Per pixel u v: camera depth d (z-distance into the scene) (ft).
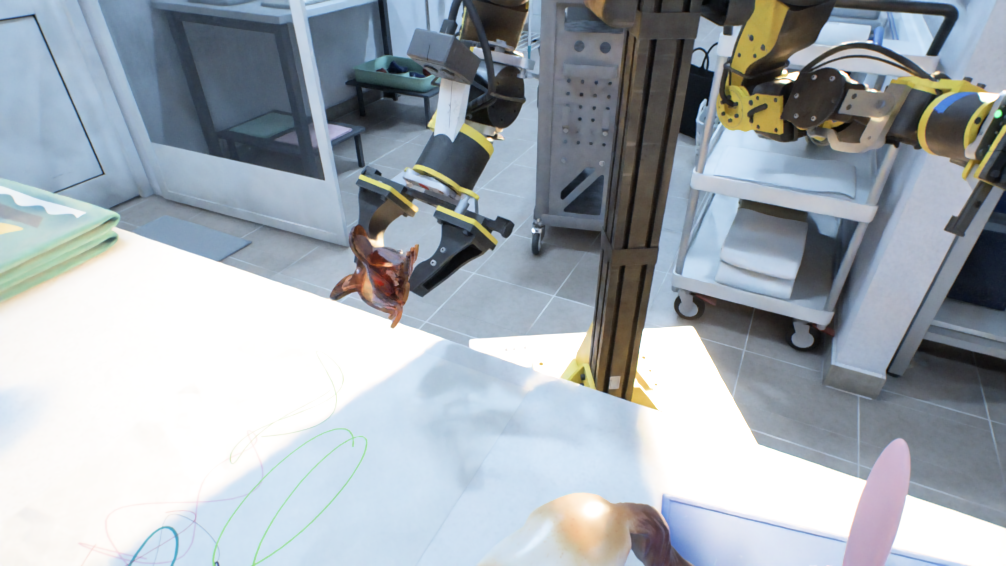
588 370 3.048
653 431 1.674
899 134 1.803
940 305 5.075
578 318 6.328
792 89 2.121
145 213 8.214
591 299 6.616
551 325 6.226
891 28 5.265
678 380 3.363
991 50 3.729
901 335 4.964
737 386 5.496
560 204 7.139
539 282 6.886
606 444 1.635
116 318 2.081
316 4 7.562
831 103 1.958
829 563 1.350
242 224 7.976
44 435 1.646
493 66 1.575
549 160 6.825
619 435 1.661
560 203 7.131
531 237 7.747
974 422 5.153
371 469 1.558
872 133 1.832
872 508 0.953
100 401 1.753
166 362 1.896
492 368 1.884
